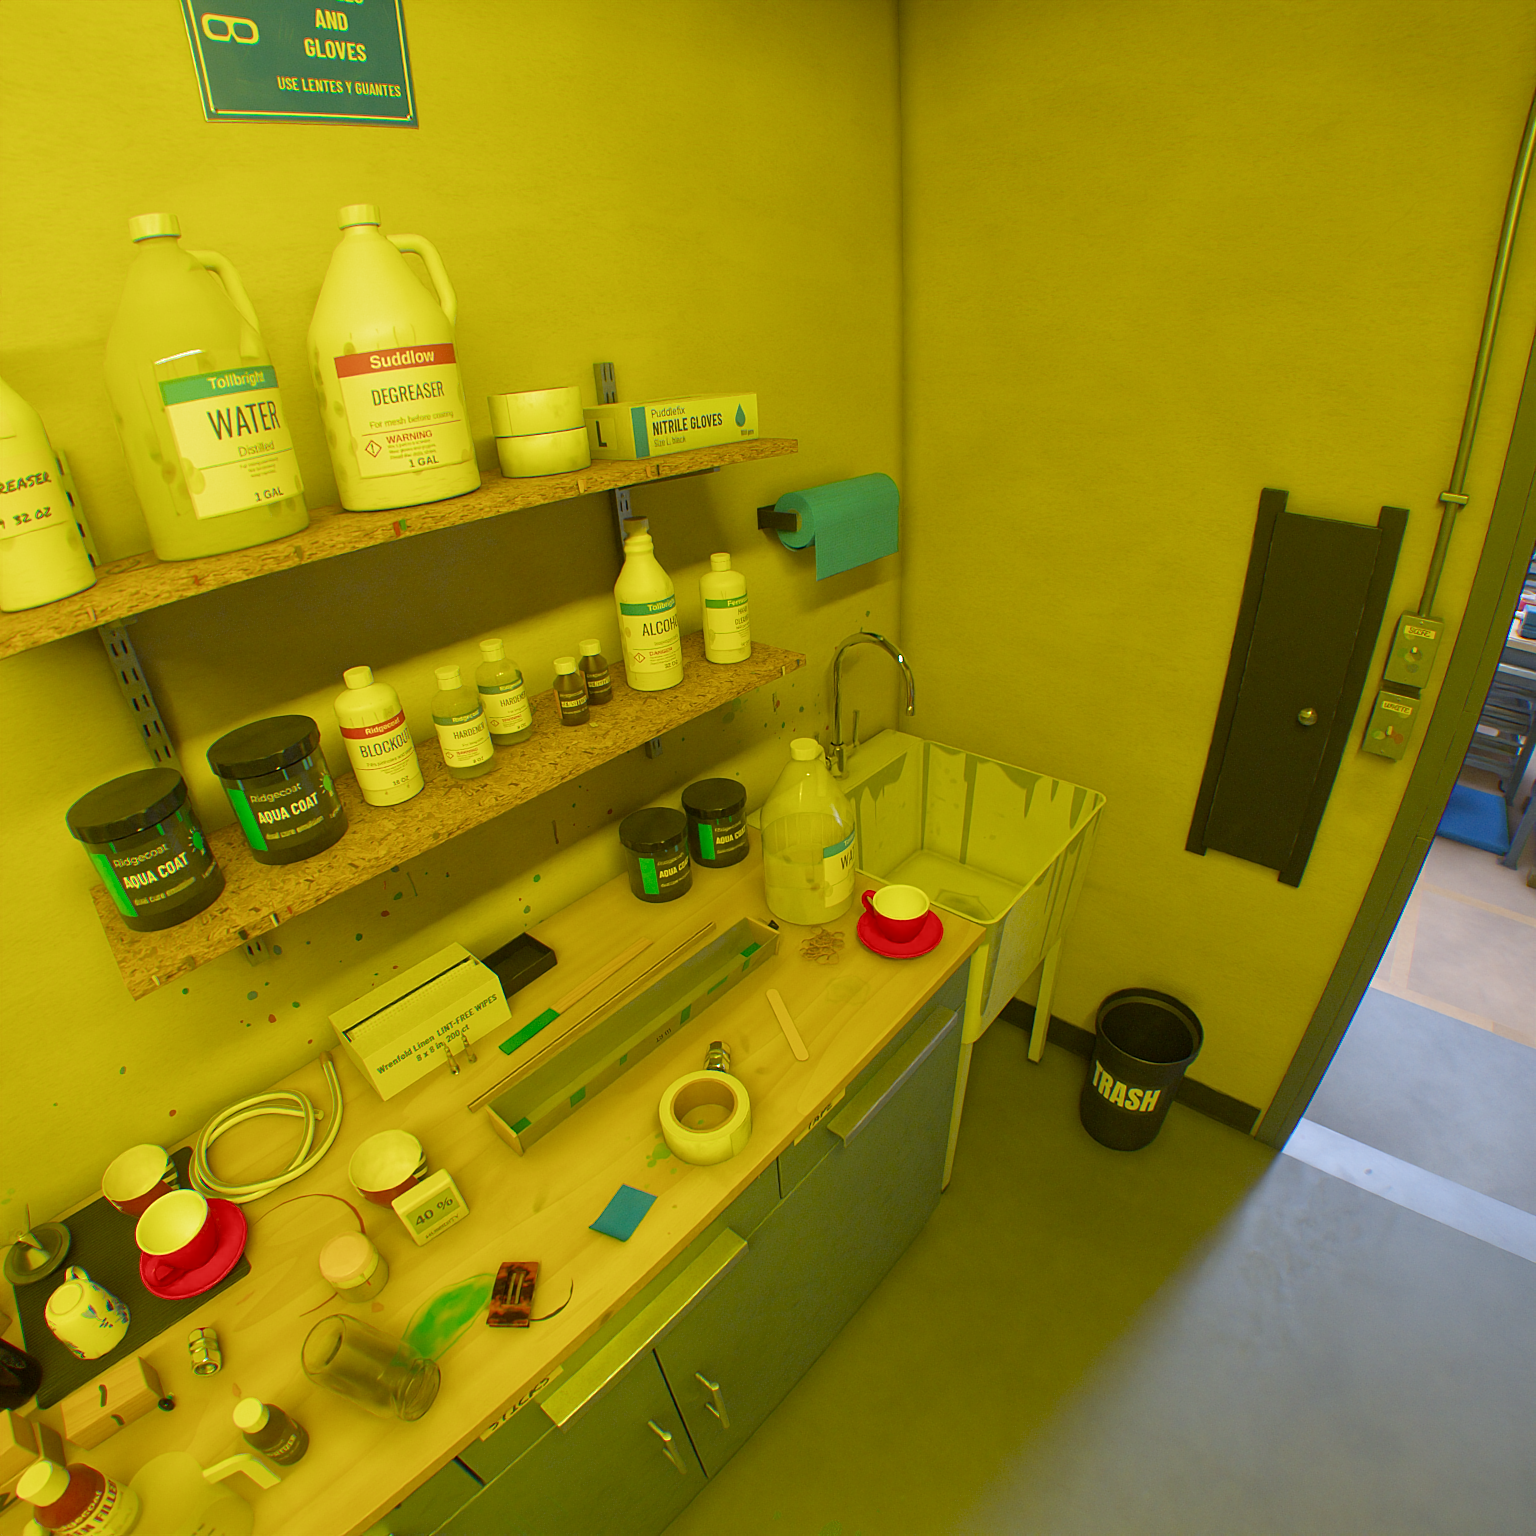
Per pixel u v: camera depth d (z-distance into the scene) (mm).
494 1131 973
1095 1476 1230
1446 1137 1742
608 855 1428
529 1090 992
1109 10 1077
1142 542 1476
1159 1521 1141
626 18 928
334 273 685
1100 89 1151
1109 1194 1757
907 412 1686
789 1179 1037
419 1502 648
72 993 801
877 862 1943
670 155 1063
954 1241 1693
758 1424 1303
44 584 555
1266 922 1616
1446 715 1215
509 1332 745
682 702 1127
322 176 747
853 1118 1081
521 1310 758
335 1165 924
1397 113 906
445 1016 1057
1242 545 1353
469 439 811
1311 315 1116
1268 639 1366
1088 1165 1832
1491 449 1022
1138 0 1044
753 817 1688
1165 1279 1557
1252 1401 1300
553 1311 767
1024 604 1703
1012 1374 1422
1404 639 1194
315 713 953
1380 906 1420
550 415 874
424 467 766
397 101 769
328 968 1065
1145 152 1159
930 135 1373
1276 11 938
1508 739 3178
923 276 1522
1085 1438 1294
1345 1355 1339
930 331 1568
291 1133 965
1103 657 1632
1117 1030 1912
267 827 784
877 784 1850
